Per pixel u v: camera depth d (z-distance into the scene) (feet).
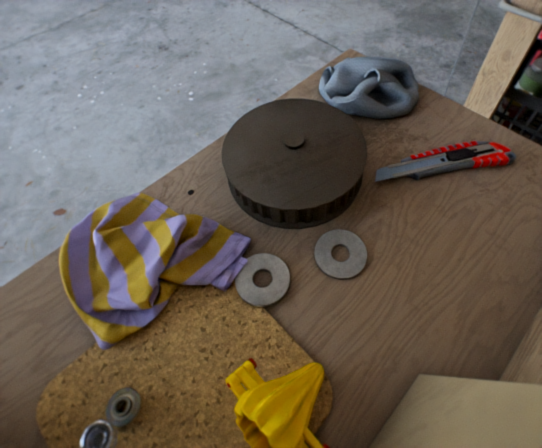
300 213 1.329
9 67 6.819
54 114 6.019
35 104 6.179
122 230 1.316
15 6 8.176
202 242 1.308
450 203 1.426
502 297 1.204
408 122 1.696
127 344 1.130
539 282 1.231
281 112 1.515
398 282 1.242
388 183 1.490
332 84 1.715
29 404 1.051
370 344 1.126
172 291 1.209
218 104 6.076
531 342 1.030
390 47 6.930
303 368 1.023
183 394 1.046
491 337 1.131
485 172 1.513
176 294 1.221
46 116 5.995
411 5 7.824
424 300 1.203
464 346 1.117
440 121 1.696
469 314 1.174
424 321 1.164
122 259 1.257
